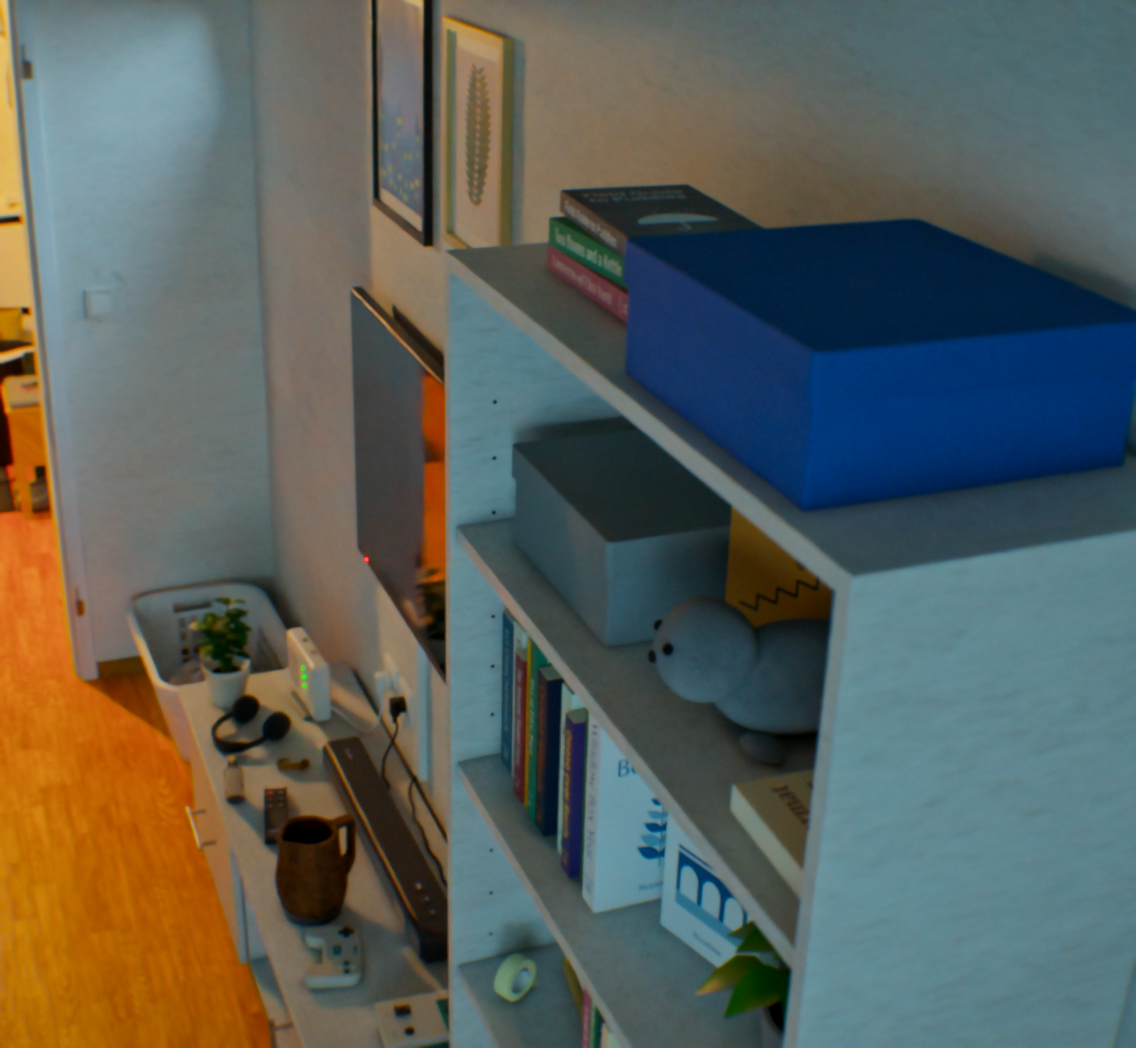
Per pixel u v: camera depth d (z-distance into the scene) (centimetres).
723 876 119.1
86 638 451.5
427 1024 255.6
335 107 328.5
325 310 359.8
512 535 171.9
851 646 96.9
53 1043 319.6
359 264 325.5
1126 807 112.5
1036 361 105.2
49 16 385.6
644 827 158.5
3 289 601.5
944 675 100.7
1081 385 108.1
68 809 396.9
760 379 106.8
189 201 415.9
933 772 103.8
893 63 138.9
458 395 168.0
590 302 146.7
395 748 349.7
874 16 140.7
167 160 409.8
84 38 390.6
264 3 382.7
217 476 448.4
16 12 381.3
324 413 374.1
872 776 101.9
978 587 98.9
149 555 450.1
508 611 178.6
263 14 385.2
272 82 384.5
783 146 158.9
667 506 152.3
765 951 128.4
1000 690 103.1
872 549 98.6
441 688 307.0
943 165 134.1
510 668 178.7
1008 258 121.6
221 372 437.1
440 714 310.2
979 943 112.3
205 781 348.1
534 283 152.2
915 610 97.7
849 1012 110.1
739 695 131.6
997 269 118.5
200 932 354.5
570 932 157.6
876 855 104.9
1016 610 100.8
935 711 101.7
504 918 197.8
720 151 171.7
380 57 289.1
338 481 369.1
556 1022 188.7
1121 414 110.4
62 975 339.1
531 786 173.7
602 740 152.3
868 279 114.8
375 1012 259.7
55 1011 328.5
